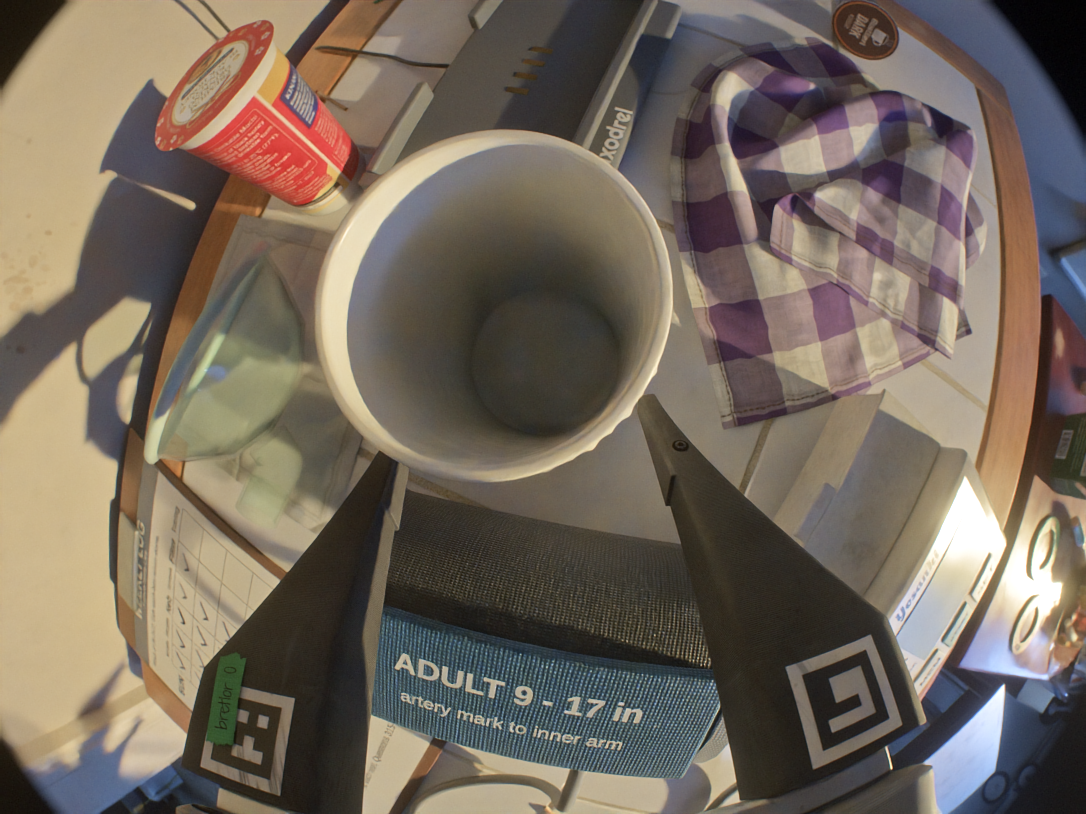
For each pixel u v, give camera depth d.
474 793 0.200
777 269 0.166
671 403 0.186
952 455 0.117
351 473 0.208
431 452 0.083
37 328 0.143
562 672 0.103
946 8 0.136
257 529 0.219
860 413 0.144
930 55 0.147
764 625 0.057
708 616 0.071
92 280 0.179
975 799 0.601
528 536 0.139
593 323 0.185
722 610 0.064
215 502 0.224
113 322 0.210
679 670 0.101
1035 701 0.371
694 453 0.095
